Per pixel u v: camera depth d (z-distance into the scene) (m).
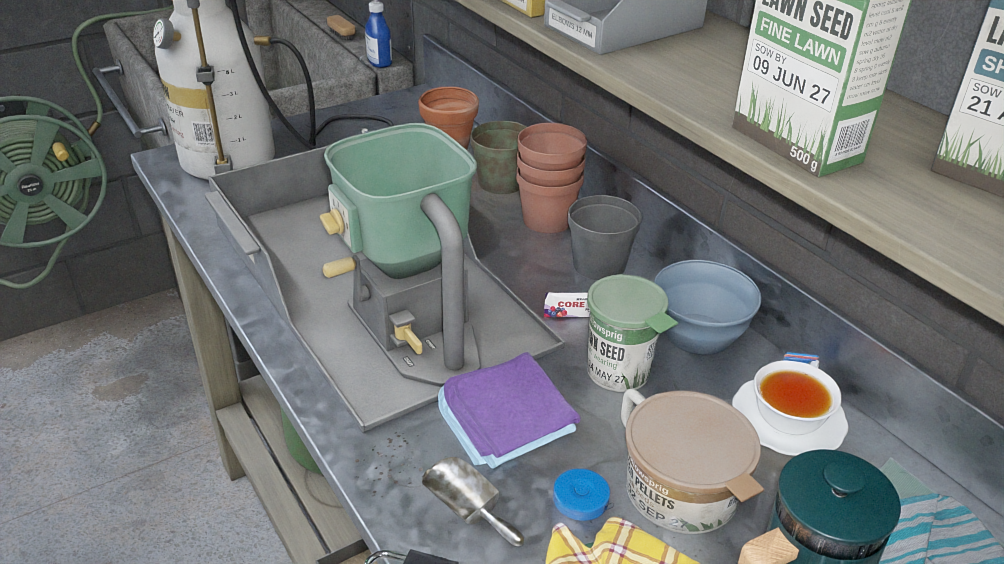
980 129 0.797
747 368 1.215
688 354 1.236
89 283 2.576
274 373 1.191
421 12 1.900
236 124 1.533
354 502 1.020
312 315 1.283
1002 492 1.008
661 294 1.140
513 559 0.962
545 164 1.386
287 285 1.339
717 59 1.053
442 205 1.066
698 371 1.209
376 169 1.210
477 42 1.743
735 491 0.928
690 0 1.095
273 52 2.423
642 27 1.072
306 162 1.498
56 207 2.237
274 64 2.441
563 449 1.091
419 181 1.246
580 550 0.961
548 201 1.426
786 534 0.792
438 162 1.211
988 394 1.012
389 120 1.774
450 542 0.978
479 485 1.024
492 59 1.711
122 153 2.430
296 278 1.354
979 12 0.885
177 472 2.151
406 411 1.127
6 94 2.195
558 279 1.372
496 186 1.560
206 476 2.142
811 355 1.115
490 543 0.978
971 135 0.806
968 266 0.720
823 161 0.821
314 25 2.174
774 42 0.829
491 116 1.733
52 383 2.390
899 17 0.763
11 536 1.994
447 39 1.847
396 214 1.076
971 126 0.802
